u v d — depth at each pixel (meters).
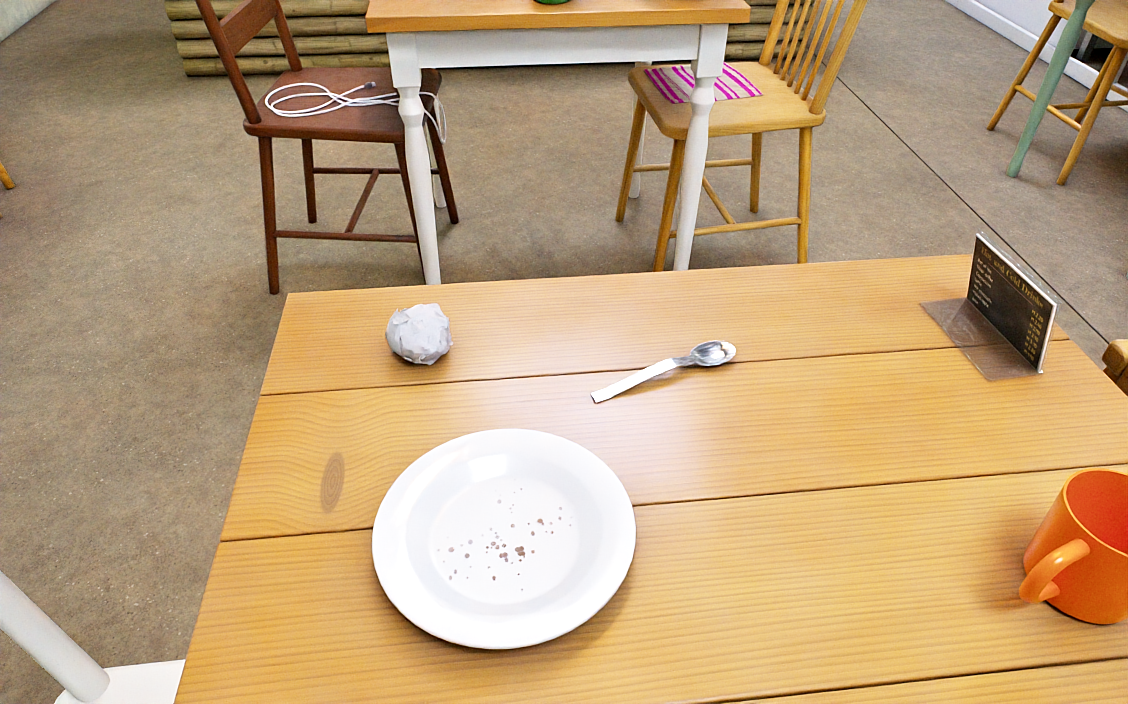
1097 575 0.439
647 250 2.134
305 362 0.642
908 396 0.618
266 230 1.849
